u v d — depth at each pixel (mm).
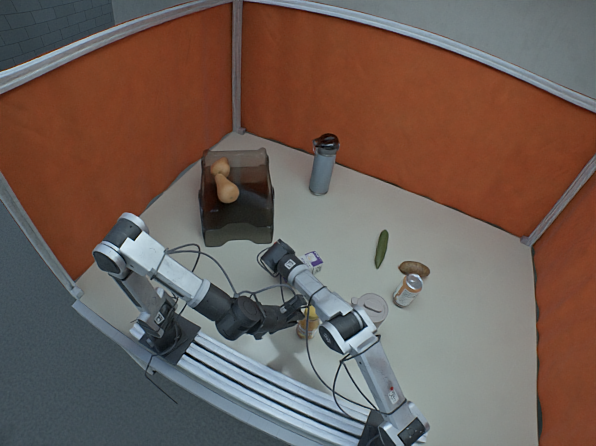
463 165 1184
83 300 872
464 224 1275
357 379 817
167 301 720
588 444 578
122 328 836
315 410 726
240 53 1263
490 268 1124
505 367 849
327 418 713
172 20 884
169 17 818
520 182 1118
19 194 633
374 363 577
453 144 1155
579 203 953
